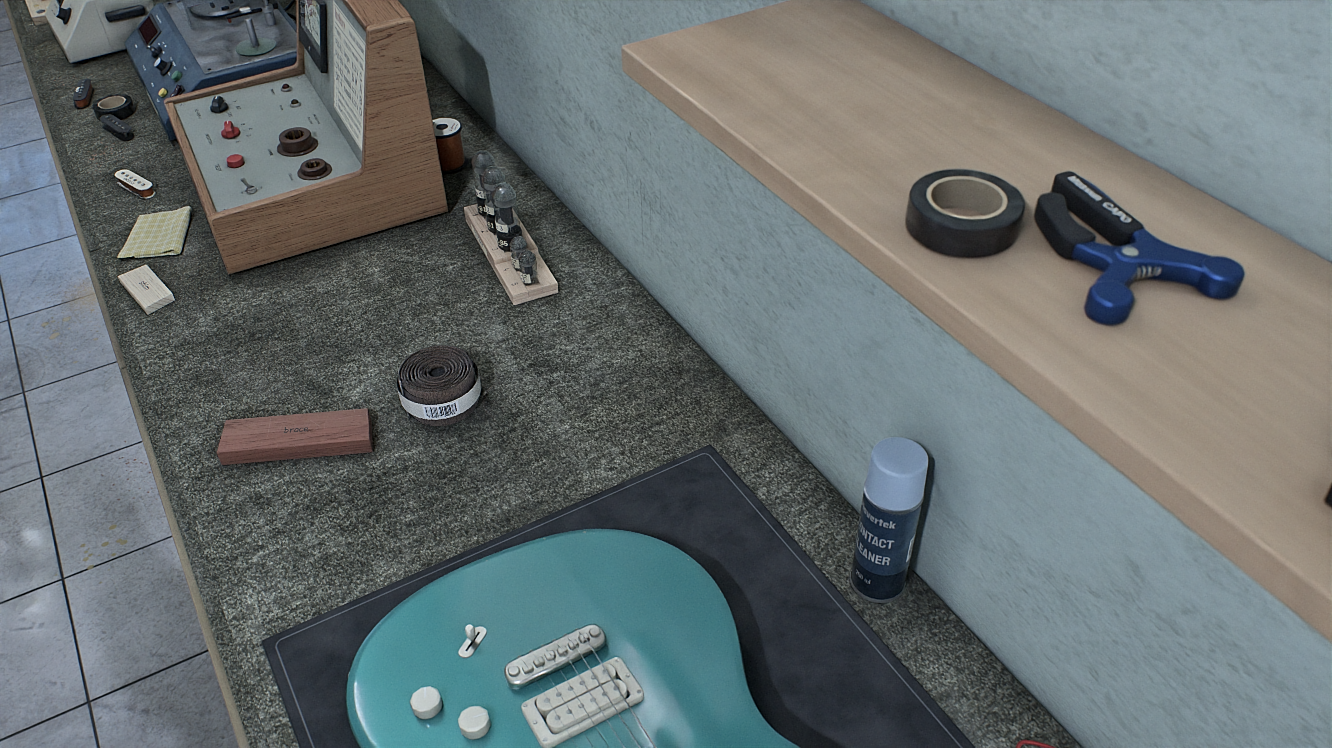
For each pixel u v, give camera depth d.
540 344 1.304
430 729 0.860
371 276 1.413
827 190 0.623
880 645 0.976
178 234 1.473
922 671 0.959
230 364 1.289
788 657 0.969
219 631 1.008
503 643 0.924
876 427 1.016
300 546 1.080
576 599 0.958
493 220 1.422
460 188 1.567
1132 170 0.632
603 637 0.908
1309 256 0.566
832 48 0.758
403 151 1.421
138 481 2.249
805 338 1.073
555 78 1.404
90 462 2.292
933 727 0.915
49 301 2.713
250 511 1.116
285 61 1.690
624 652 0.909
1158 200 0.608
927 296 0.560
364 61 1.353
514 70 1.526
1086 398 0.491
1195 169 0.616
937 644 0.980
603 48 1.245
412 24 1.326
